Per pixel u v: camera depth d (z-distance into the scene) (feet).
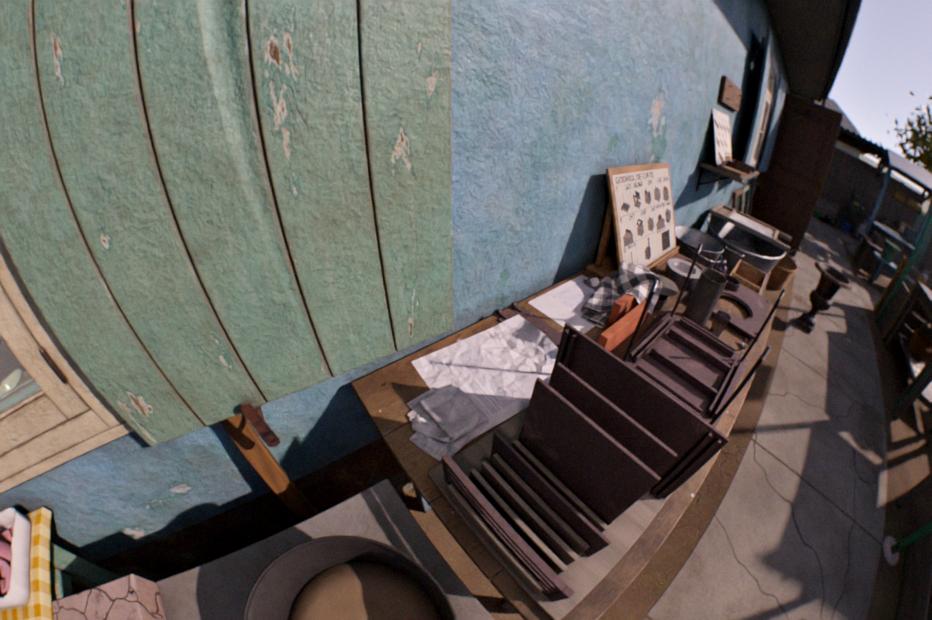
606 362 1.402
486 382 2.045
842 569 1.654
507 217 2.254
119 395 0.885
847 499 2.432
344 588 1.005
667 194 3.275
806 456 3.288
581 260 3.214
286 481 1.823
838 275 5.029
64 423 0.814
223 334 1.101
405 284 1.503
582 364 1.538
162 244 0.806
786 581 1.944
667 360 1.909
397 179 1.208
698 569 2.480
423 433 1.699
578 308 2.669
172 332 0.957
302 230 1.101
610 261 3.264
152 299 0.857
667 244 3.397
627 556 1.144
